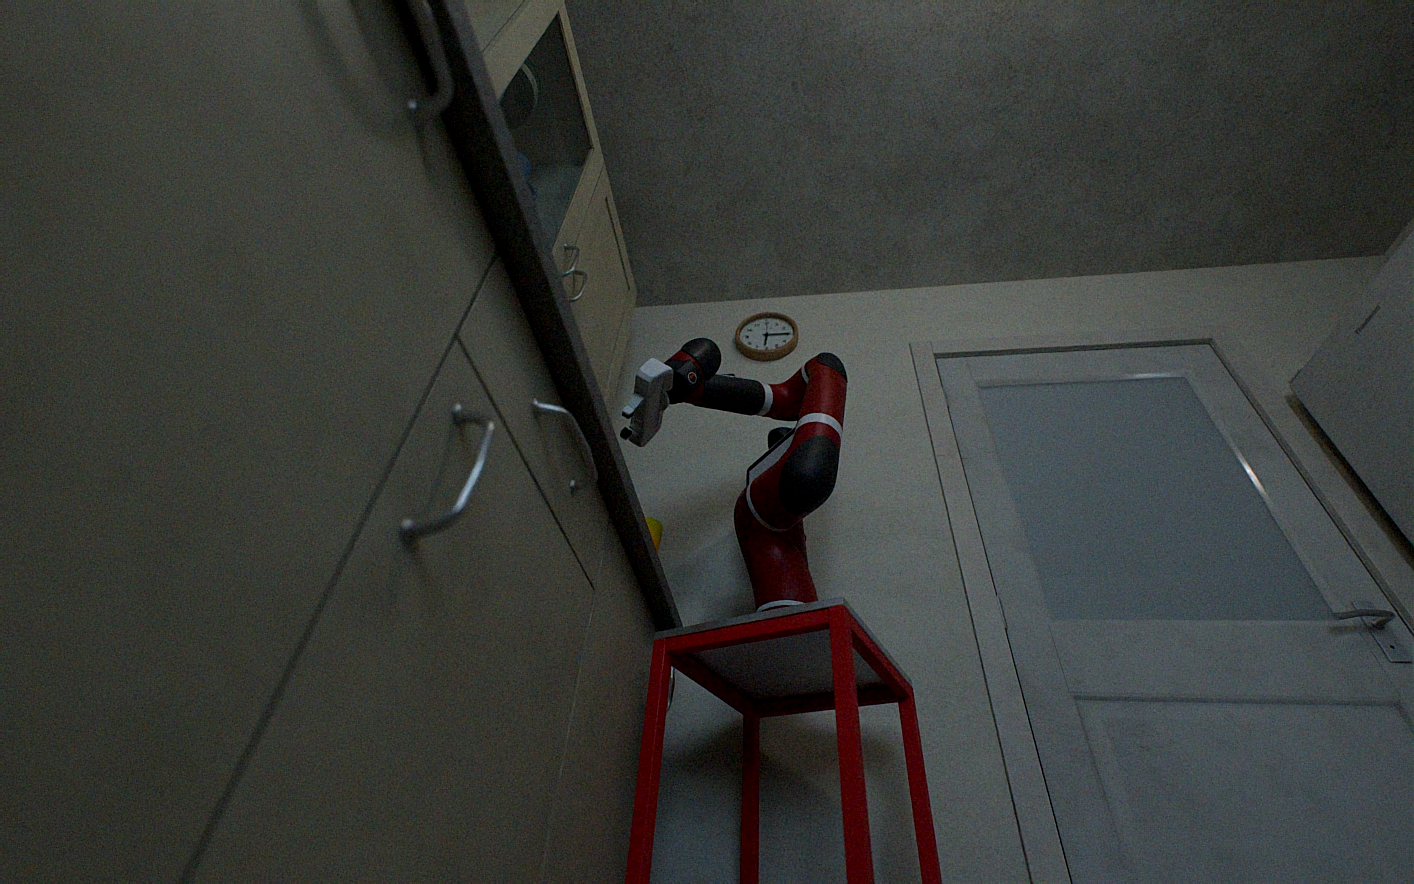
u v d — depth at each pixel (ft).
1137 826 4.225
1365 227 7.226
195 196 1.076
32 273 0.839
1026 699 4.817
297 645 1.261
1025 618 5.223
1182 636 4.967
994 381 7.009
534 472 2.450
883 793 4.529
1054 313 7.569
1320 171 6.787
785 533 4.602
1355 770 4.267
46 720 0.837
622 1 6.015
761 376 7.527
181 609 1.026
